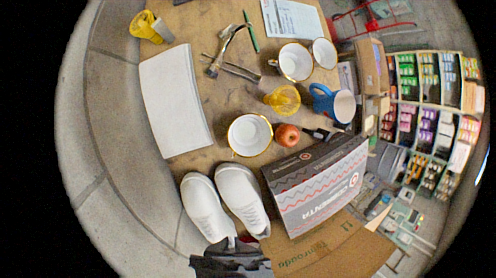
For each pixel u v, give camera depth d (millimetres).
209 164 300
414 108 1227
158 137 222
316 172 267
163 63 200
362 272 92
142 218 90
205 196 243
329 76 389
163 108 219
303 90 361
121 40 95
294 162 335
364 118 1218
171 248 103
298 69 325
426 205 689
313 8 320
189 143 254
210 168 302
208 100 276
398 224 816
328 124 419
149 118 207
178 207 222
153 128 214
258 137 315
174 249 108
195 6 208
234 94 296
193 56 243
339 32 1419
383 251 119
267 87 322
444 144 631
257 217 263
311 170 279
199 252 172
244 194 264
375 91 1008
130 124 150
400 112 1526
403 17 893
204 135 265
